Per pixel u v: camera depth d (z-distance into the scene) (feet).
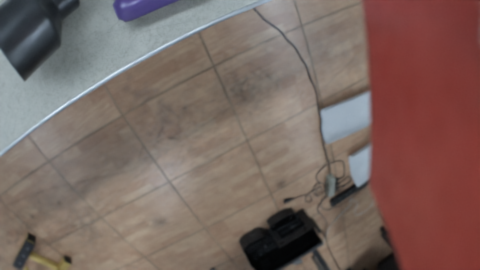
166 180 4.528
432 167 0.176
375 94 0.280
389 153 0.257
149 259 5.335
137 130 3.944
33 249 4.278
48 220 4.112
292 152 5.119
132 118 3.831
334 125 5.138
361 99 5.061
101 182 4.140
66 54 0.851
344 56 4.473
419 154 0.196
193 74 3.826
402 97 0.217
